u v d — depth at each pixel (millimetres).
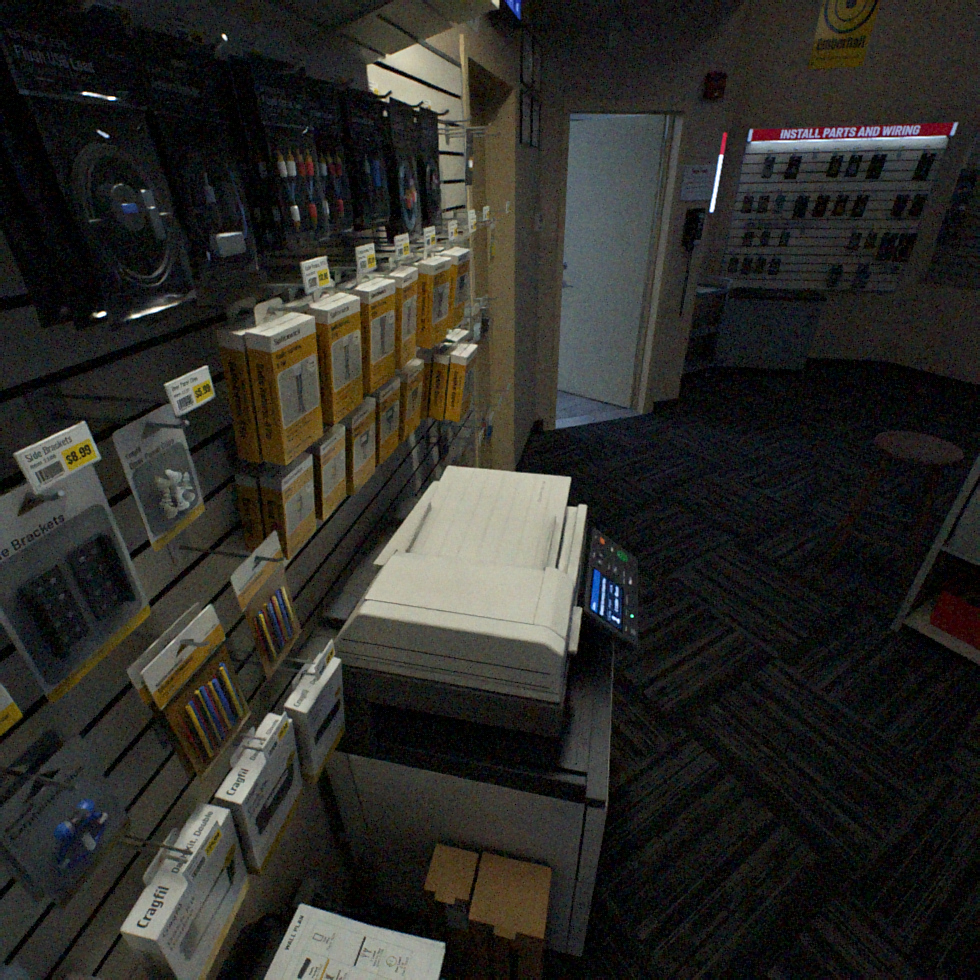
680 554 2920
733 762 1892
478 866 1205
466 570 986
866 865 1606
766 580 2724
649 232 3976
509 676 890
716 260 5313
